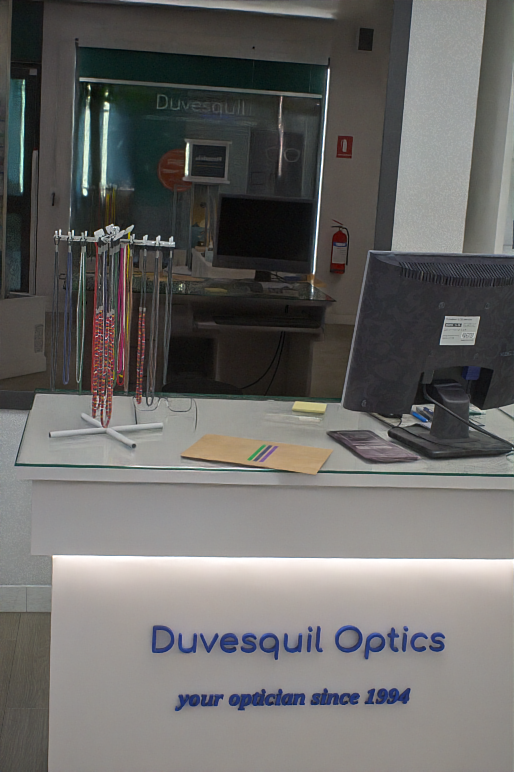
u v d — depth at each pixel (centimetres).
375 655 222.9
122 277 218.5
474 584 222.5
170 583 213.3
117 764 220.2
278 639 219.1
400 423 243.7
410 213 358.8
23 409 353.6
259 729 222.9
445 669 225.8
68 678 214.6
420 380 224.8
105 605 212.4
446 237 362.2
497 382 233.4
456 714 228.6
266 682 220.8
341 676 222.8
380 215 355.9
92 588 211.3
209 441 219.9
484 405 234.7
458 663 226.0
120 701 217.3
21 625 358.5
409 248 361.3
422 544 214.5
